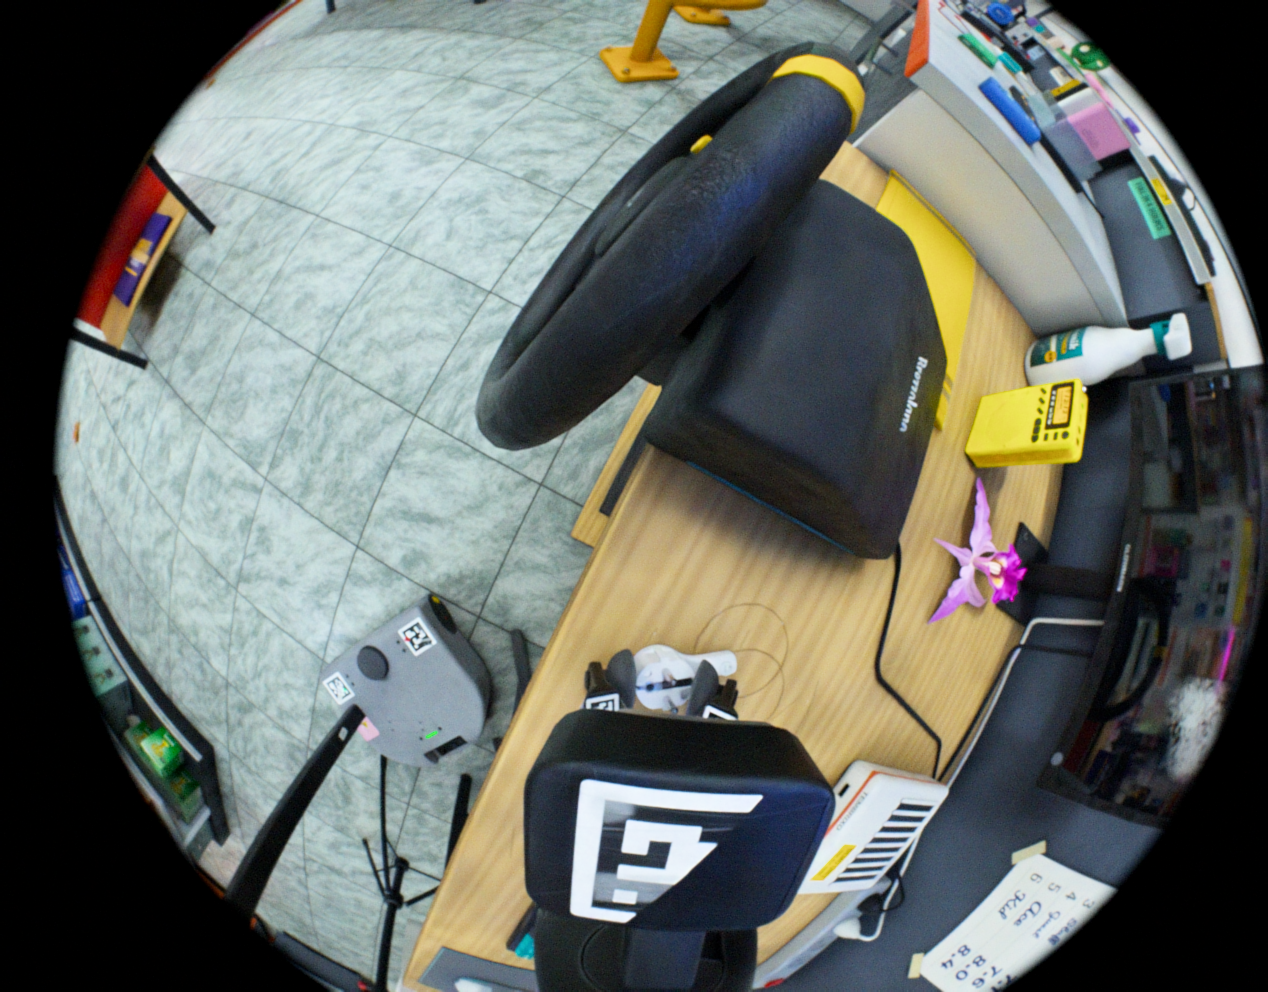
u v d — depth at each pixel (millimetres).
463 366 937
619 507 287
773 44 1239
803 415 184
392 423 890
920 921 241
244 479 760
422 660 749
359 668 695
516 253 970
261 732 710
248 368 761
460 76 901
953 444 360
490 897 235
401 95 847
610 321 103
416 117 872
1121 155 208
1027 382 411
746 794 57
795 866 56
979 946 132
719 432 190
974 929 165
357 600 851
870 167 354
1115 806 101
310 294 816
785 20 1289
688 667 259
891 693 332
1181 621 131
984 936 142
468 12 876
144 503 596
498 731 928
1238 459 88
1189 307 161
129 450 558
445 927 215
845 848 269
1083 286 304
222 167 613
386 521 881
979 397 376
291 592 796
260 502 776
